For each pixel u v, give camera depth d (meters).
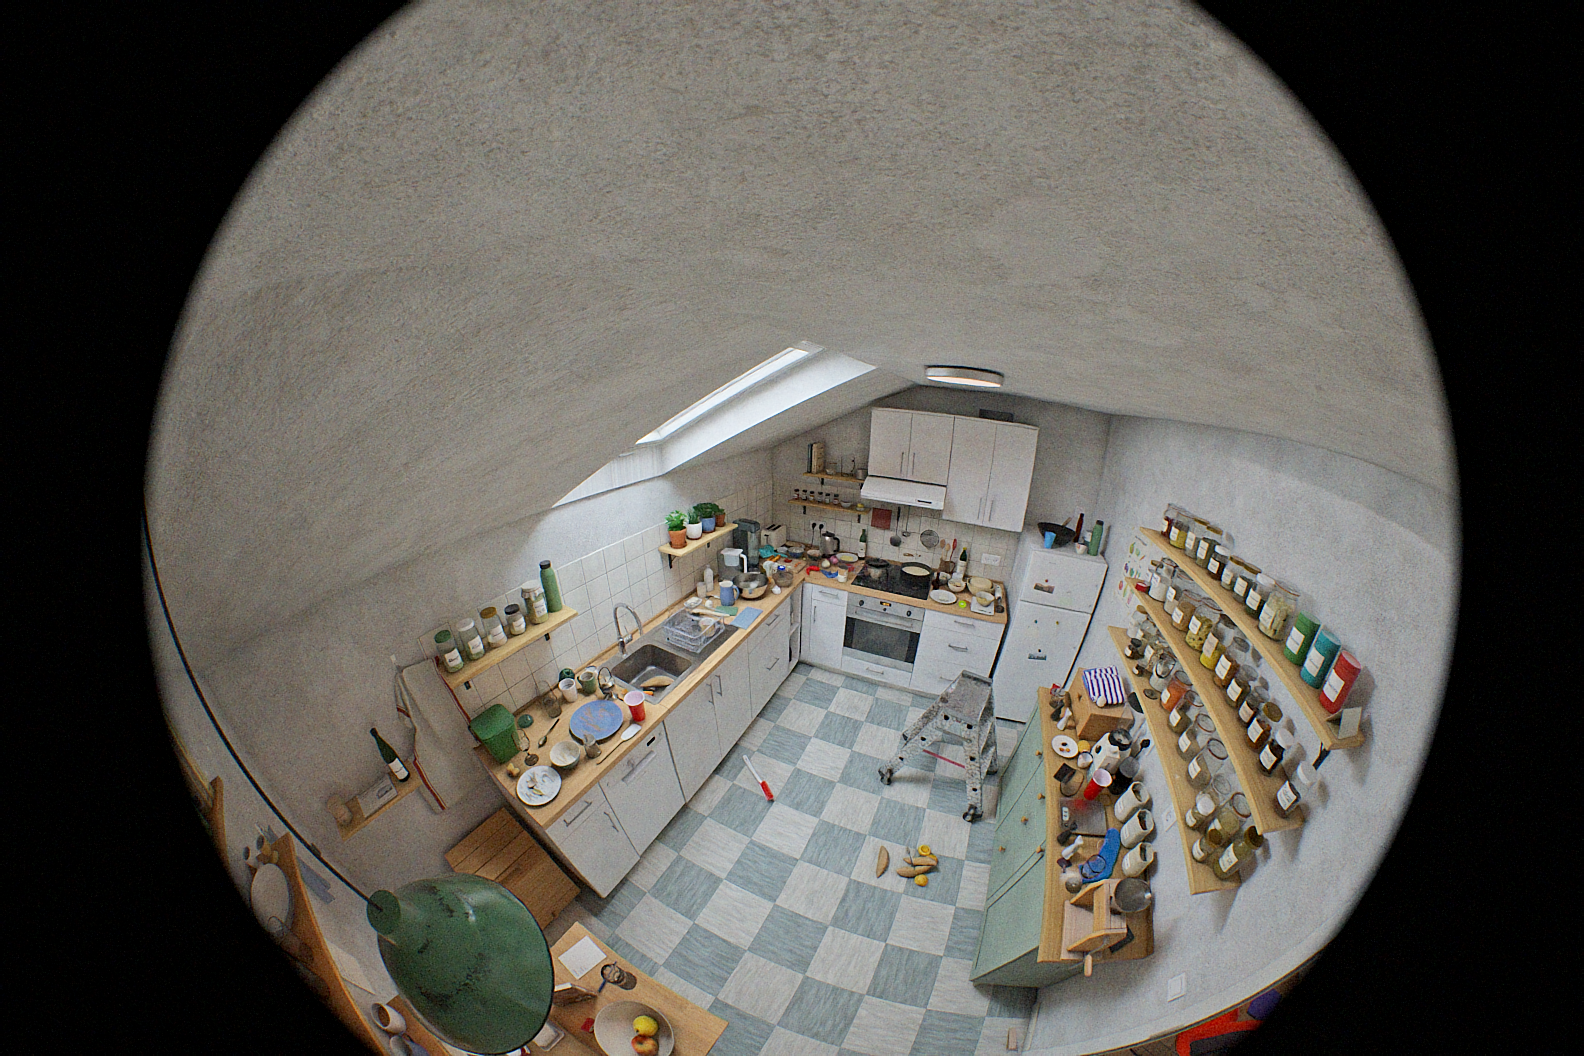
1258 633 0.531
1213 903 0.330
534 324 0.361
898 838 1.846
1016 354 0.756
